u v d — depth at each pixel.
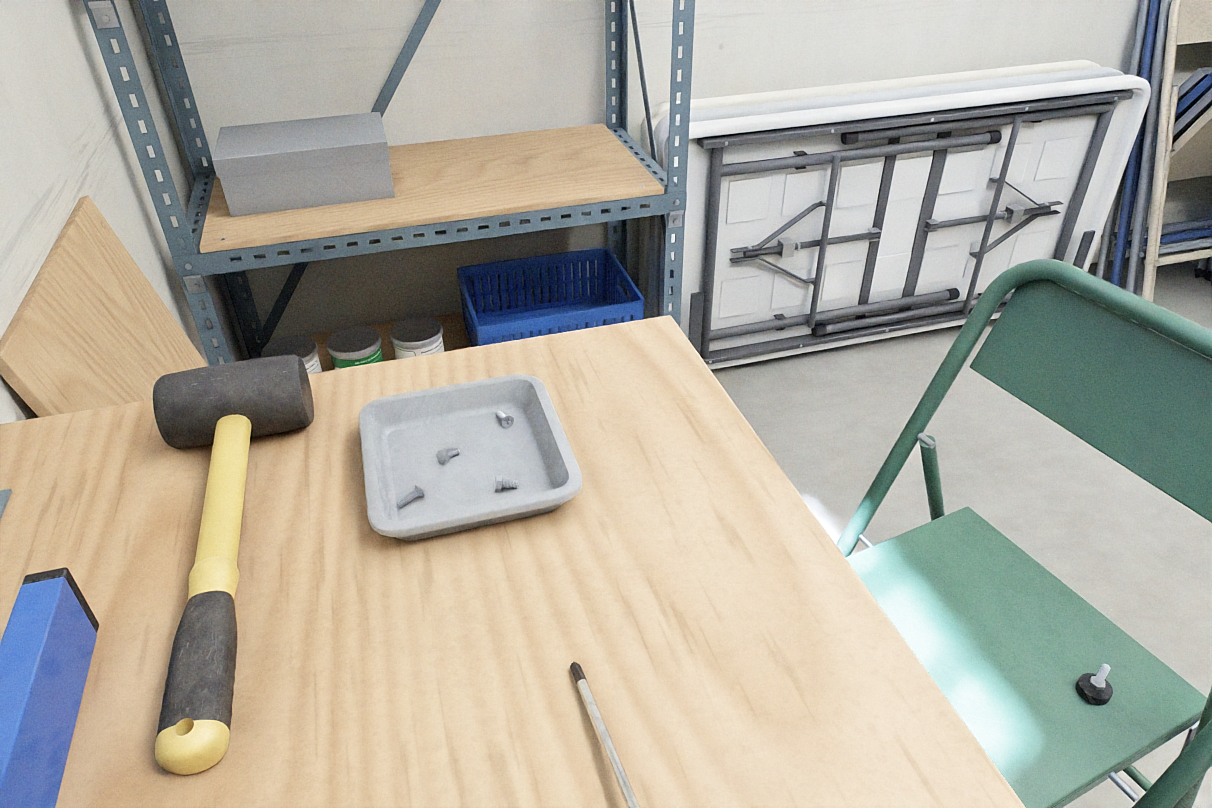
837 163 1.824
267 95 1.670
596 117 1.886
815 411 1.990
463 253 1.980
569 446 0.582
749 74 1.932
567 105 1.852
